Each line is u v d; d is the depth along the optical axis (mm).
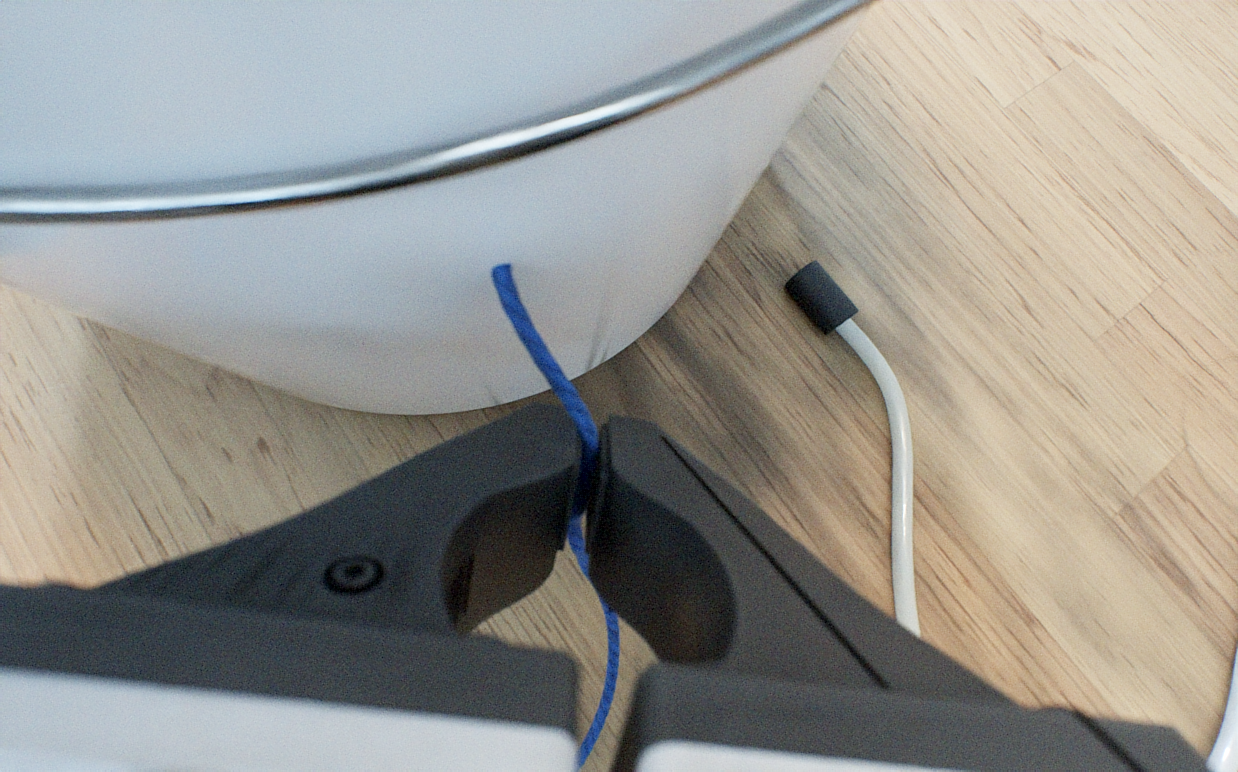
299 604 50
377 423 178
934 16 241
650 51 54
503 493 75
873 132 223
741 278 202
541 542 86
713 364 193
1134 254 218
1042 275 212
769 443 187
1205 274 218
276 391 179
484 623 166
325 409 178
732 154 90
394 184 51
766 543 74
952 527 185
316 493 172
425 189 60
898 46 235
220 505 169
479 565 77
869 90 228
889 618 65
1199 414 202
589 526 95
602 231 87
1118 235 220
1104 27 248
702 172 88
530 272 89
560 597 170
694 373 191
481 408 182
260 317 85
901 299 205
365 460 175
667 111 65
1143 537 189
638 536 83
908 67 233
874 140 222
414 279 79
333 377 124
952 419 194
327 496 172
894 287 206
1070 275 213
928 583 179
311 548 57
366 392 141
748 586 65
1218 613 184
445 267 78
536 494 80
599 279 107
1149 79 242
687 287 199
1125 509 191
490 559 78
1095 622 180
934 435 192
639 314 155
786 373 194
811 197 213
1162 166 230
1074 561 185
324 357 108
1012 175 223
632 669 166
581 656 166
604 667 166
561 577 171
